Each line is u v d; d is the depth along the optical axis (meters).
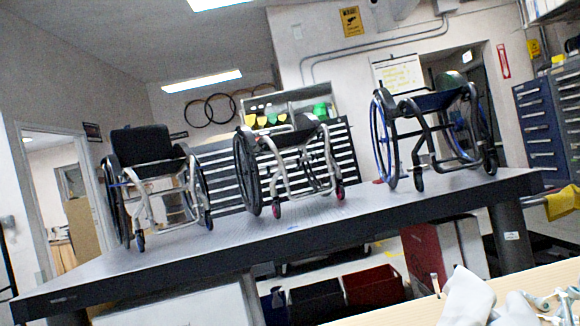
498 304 0.515
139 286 1.494
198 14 3.980
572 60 3.209
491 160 1.681
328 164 1.976
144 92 6.437
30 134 5.175
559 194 1.904
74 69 4.314
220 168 3.519
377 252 3.629
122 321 1.522
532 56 4.062
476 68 6.216
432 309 0.546
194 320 1.541
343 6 4.019
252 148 2.046
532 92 3.771
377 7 4.042
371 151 4.039
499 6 4.126
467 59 6.078
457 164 6.212
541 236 2.458
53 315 1.472
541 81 3.605
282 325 2.409
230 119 6.424
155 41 4.633
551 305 0.481
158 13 3.847
